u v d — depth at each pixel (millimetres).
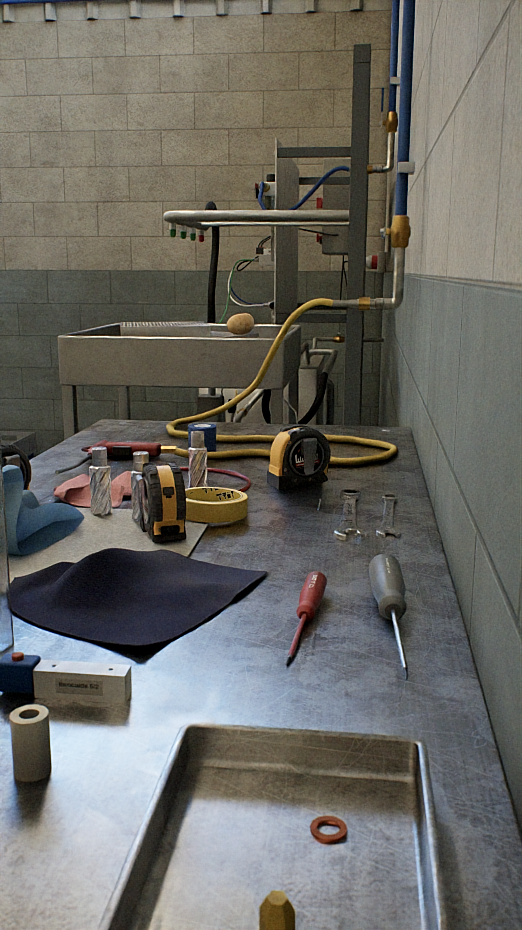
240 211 2079
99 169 5015
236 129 4870
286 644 722
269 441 1560
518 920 417
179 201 4999
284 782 521
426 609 798
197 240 5037
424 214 1499
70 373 2232
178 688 646
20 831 481
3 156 5068
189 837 471
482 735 582
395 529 1023
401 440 1585
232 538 1006
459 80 966
